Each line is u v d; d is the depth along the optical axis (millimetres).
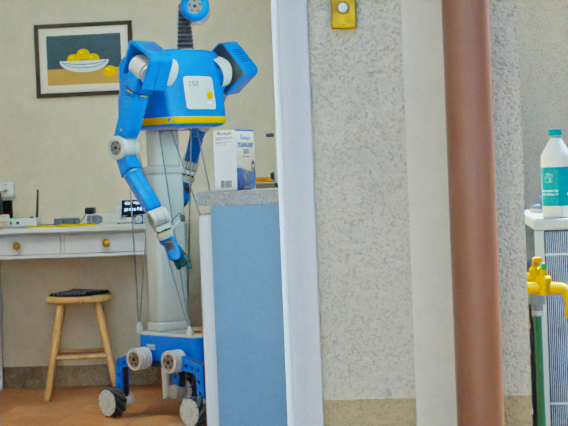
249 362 4434
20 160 7310
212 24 7201
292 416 2771
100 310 6901
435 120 2732
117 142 6079
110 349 6884
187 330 6076
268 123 7186
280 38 2746
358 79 2744
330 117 2751
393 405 2752
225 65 6256
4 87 7309
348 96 2746
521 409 2729
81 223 7236
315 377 2751
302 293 2750
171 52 6103
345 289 2756
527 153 7068
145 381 7264
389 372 2751
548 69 7049
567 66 7040
